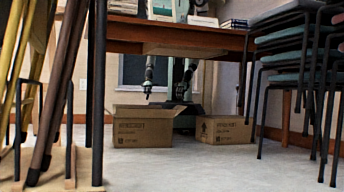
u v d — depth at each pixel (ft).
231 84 9.881
